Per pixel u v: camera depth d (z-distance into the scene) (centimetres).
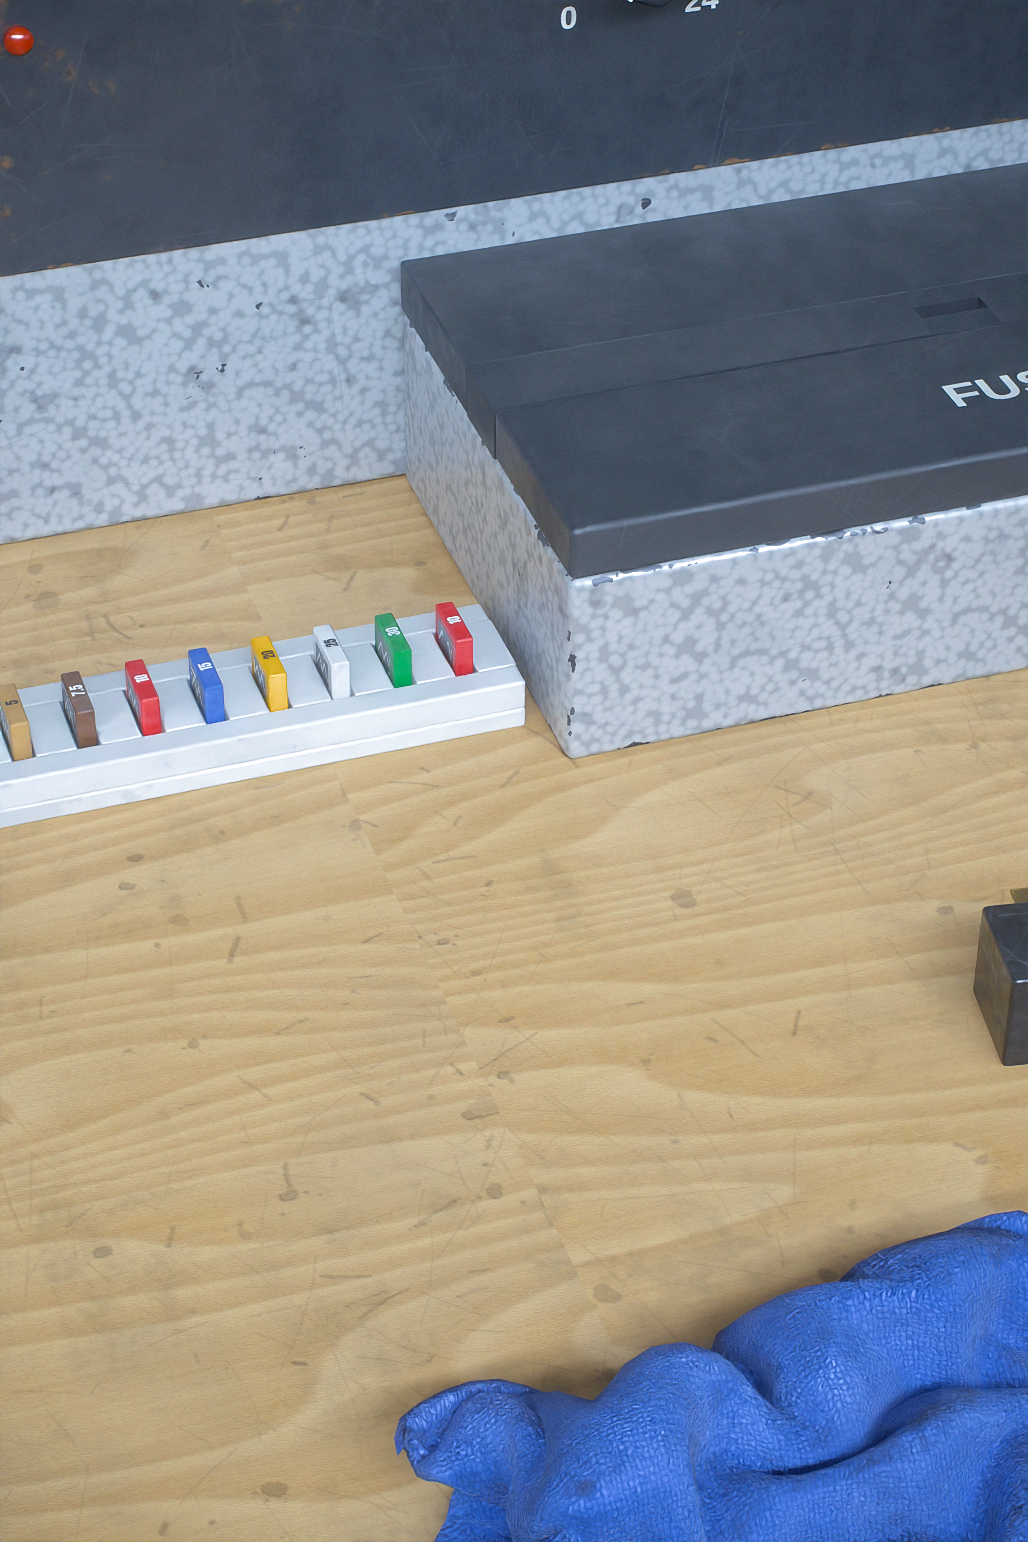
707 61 96.3
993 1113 79.5
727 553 87.9
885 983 83.2
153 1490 70.2
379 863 86.8
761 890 86.0
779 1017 82.2
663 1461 64.5
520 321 94.2
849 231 98.5
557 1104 79.6
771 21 96.2
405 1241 76.0
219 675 90.9
